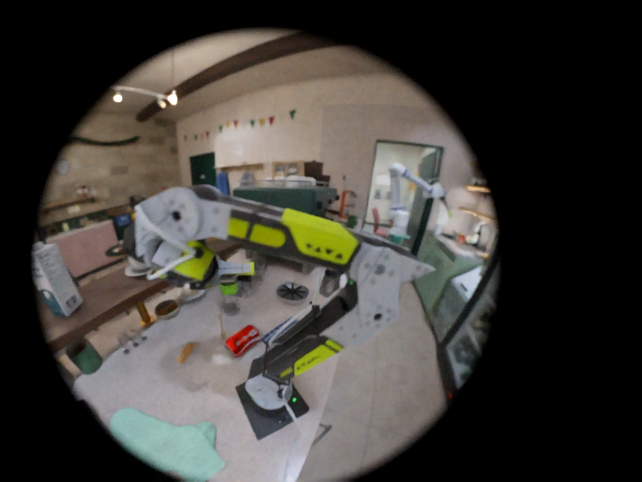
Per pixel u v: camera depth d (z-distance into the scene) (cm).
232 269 30.6
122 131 269.6
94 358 39.0
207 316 65.9
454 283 131.3
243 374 44.8
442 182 178.7
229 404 37.1
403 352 136.1
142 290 46.6
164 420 31.6
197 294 74.6
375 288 16.0
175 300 69.8
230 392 40.0
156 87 198.5
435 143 164.3
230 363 47.9
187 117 341.5
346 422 91.4
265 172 309.1
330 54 143.1
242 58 149.0
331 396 109.3
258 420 32.7
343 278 92.1
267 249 16.2
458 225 185.2
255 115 271.2
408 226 293.5
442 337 127.4
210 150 348.6
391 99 168.6
